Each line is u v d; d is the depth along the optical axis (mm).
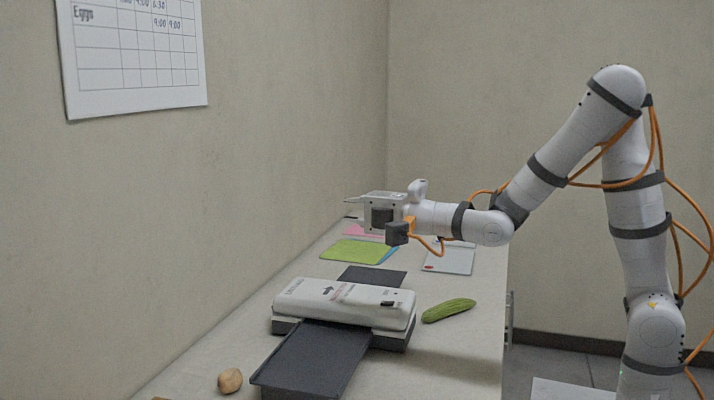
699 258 2641
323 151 1996
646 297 954
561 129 915
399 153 2965
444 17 2741
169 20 1069
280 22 1572
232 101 1334
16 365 782
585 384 2621
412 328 1271
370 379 1095
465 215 1008
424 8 2759
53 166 829
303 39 1745
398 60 2855
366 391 1055
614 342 2850
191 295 1218
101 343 953
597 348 2883
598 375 2698
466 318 1363
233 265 1393
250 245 1477
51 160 824
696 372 2704
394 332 1184
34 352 813
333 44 2028
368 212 1088
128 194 996
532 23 2629
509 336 1658
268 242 1587
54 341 850
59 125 834
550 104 2686
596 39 2564
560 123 2692
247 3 1378
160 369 1126
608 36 2546
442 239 1053
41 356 826
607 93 859
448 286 1562
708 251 913
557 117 2690
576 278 2838
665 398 943
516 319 2982
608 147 896
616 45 2545
